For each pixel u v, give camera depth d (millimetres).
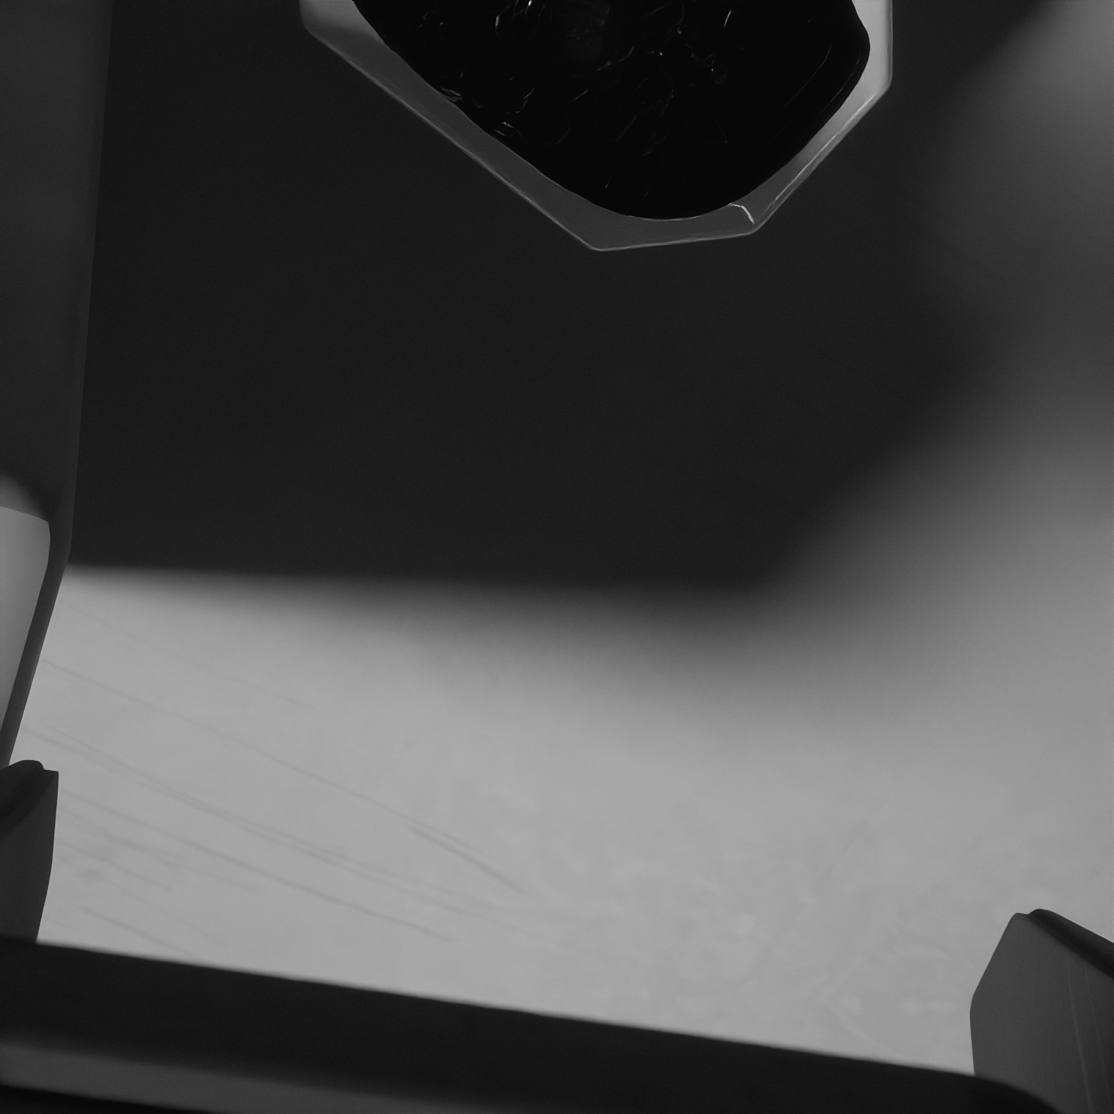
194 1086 63
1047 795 358
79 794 341
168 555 326
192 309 311
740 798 353
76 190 229
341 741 342
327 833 348
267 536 326
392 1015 65
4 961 64
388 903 355
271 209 306
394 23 262
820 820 356
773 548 335
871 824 357
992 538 338
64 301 209
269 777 343
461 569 332
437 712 341
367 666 337
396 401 320
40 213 221
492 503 328
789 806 354
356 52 264
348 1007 65
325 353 316
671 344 320
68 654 331
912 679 347
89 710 335
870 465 331
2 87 242
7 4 262
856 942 365
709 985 366
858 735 350
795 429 327
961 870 362
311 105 301
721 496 331
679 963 365
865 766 352
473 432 323
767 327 320
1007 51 307
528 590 334
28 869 169
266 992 65
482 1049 65
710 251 315
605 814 352
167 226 306
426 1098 63
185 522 324
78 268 217
